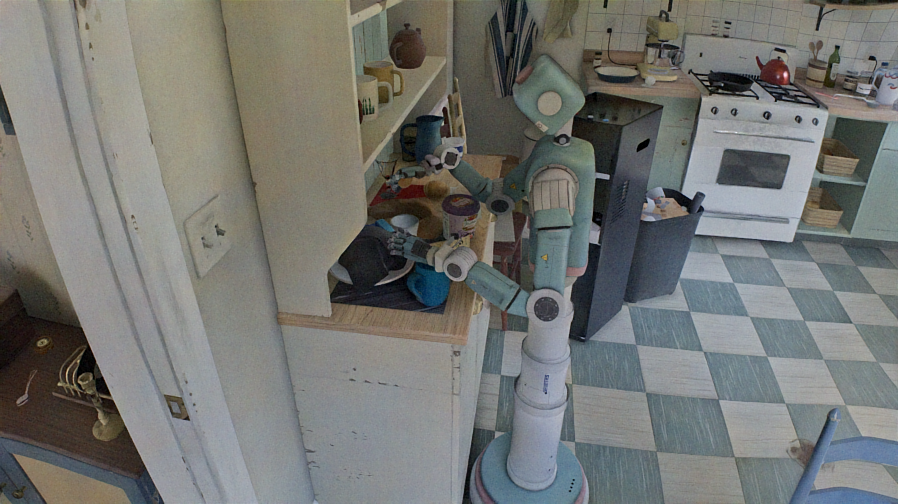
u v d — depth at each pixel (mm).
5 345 1354
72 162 714
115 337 895
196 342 947
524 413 1562
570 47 3518
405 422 1415
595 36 3452
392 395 1373
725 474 1884
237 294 1109
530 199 1102
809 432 2008
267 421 1297
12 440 1186
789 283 2919
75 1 612
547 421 1547
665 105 2999
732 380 2299
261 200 1146
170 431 982
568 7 3341
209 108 959
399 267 1420
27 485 1296
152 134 815
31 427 1191
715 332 2580
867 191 2986
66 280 859
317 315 1282
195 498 1092
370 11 1061
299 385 1417
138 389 955
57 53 646
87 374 1145
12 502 1365
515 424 1629
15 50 654
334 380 1384
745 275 2997
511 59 3523
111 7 665
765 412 2127
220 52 975
